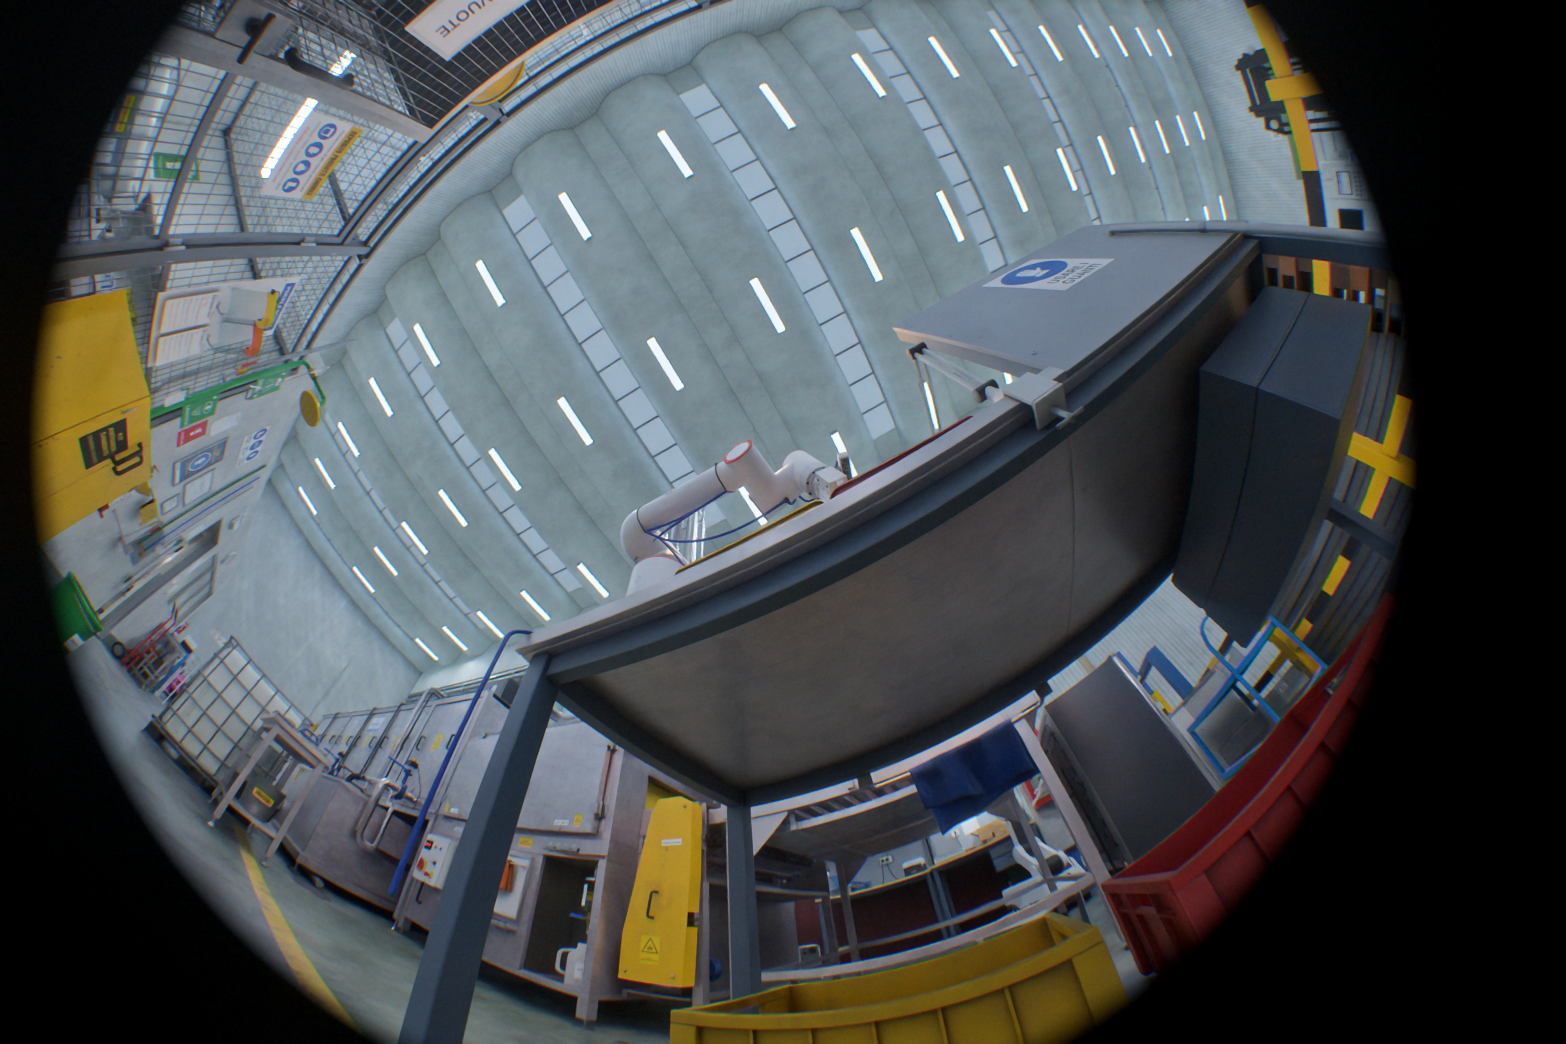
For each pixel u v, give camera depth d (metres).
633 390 7.339
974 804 0.453
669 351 6.717
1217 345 0.324
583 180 5.686
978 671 0.525
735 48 4.765
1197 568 0.363
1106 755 0.772
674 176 5.678
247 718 0.950
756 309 6.498
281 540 7.220
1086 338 0.367
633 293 6.360
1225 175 4.061
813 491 0.861
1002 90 4.880
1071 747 0.921
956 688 0.538
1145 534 0.450
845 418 7.186
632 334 6.599
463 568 8.547
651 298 6.435
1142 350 0.307
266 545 6.586
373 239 1.483
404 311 6.197
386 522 8.338
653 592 0.448
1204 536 0.341
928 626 0.469
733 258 6.197
